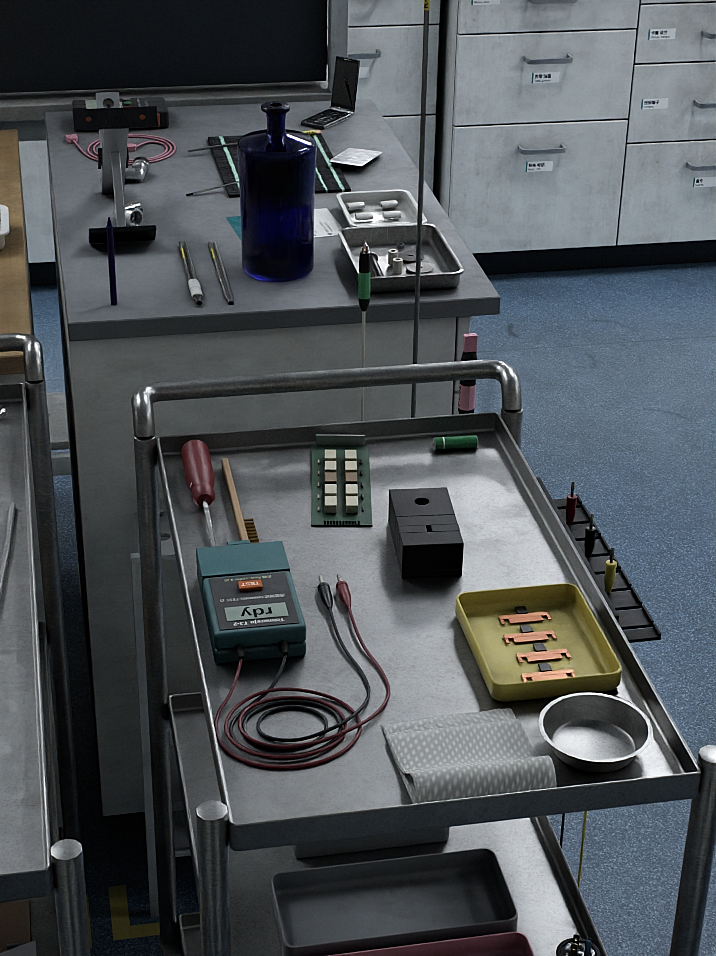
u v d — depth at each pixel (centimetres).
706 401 393.8
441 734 147.4
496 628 162.0
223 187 255.8
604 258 459.8
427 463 190.0
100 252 233.0
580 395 395.2
